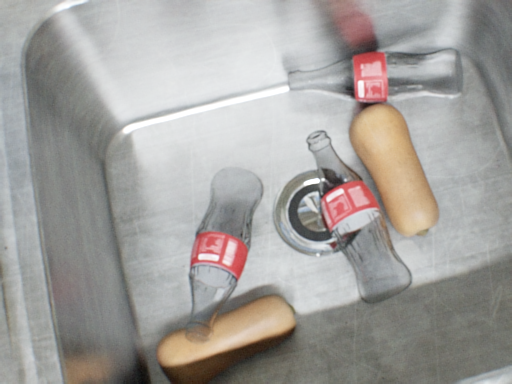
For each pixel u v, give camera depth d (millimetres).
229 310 798
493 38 822
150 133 868
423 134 863
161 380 772
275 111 875
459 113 871
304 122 870
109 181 847
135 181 848
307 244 820
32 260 588
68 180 705
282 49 822
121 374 700
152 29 736
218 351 733
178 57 787
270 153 858
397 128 808
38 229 598
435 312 794
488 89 875
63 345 573
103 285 728
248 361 779
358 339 786
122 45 745
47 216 621
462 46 878
